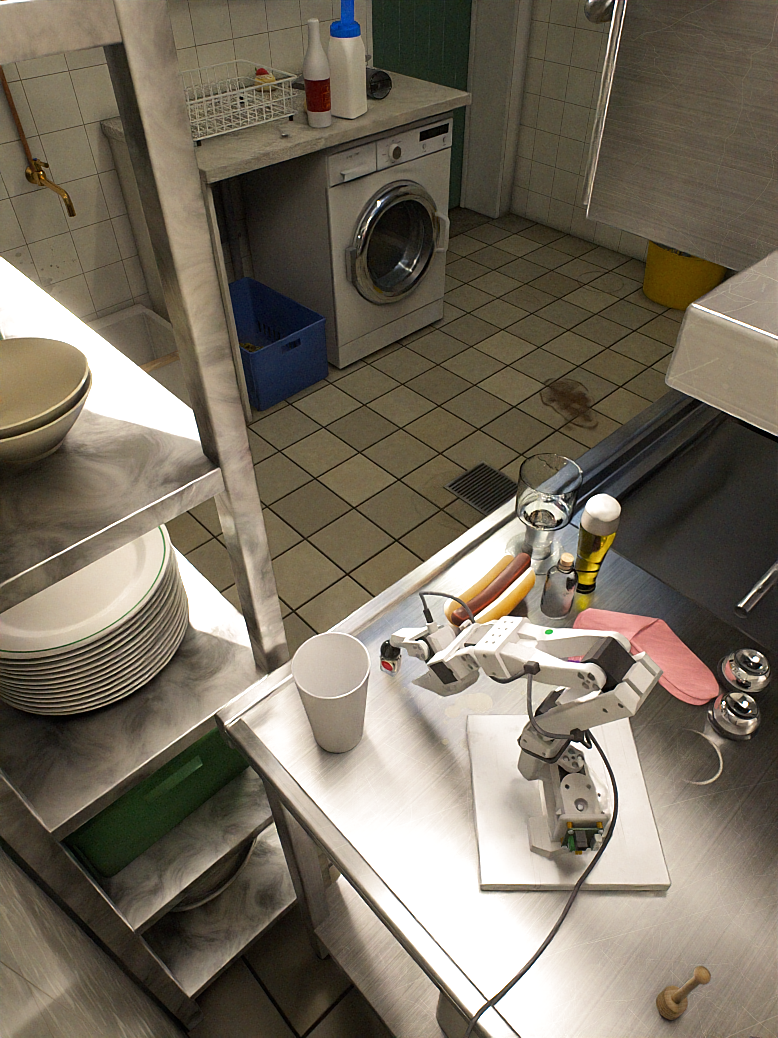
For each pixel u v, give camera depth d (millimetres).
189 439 692
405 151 2560
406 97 2527
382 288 2795
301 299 2876
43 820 769
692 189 697
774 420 159
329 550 2225
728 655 858
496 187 3898
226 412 628
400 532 2277
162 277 550
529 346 3057
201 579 1013
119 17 418
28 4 387
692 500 1276
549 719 642
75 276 2566
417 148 2591
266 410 2747
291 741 813
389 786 775
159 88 452
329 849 718
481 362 2972
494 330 3153
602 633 603
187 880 1049
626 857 707
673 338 3093
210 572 2164
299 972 1417
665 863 703
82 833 931
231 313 2382
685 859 718
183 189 497
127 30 424
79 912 876
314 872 1121
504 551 1018
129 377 769
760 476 1320
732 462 1349
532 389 2831
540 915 683
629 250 3642
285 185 2586
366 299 2816
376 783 777
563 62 3418
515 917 682
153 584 828
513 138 3776
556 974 648
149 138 464
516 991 639
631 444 1206
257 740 802
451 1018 1059
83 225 2494
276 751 805
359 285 2709
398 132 2498
